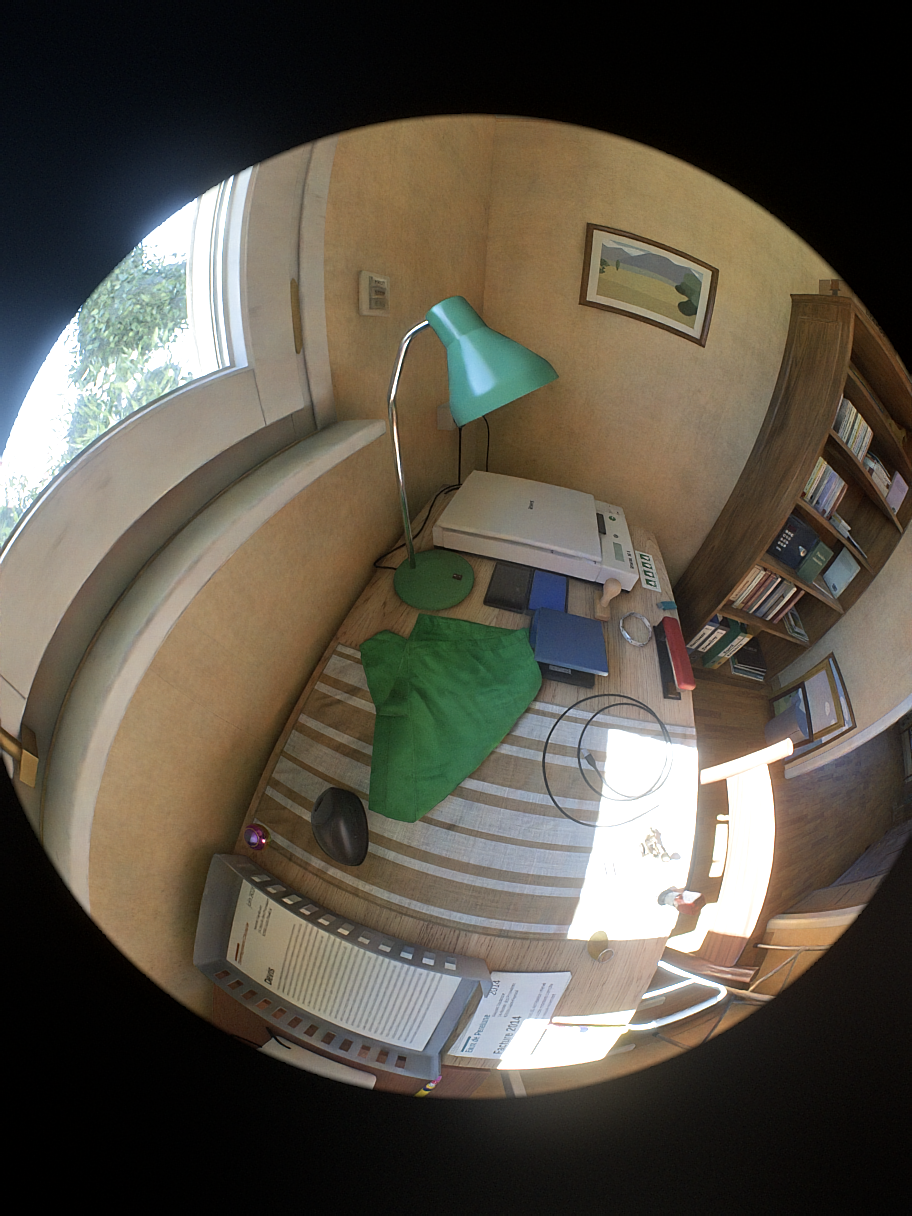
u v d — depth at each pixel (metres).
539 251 0.391
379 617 0.465
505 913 0.199
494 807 0.291
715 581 0.902
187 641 0.185
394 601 0.488
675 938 0.379
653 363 0.603
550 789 0.305
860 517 0.393
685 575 1.160
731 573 0.798
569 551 0.494
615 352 0.627
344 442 0.256
